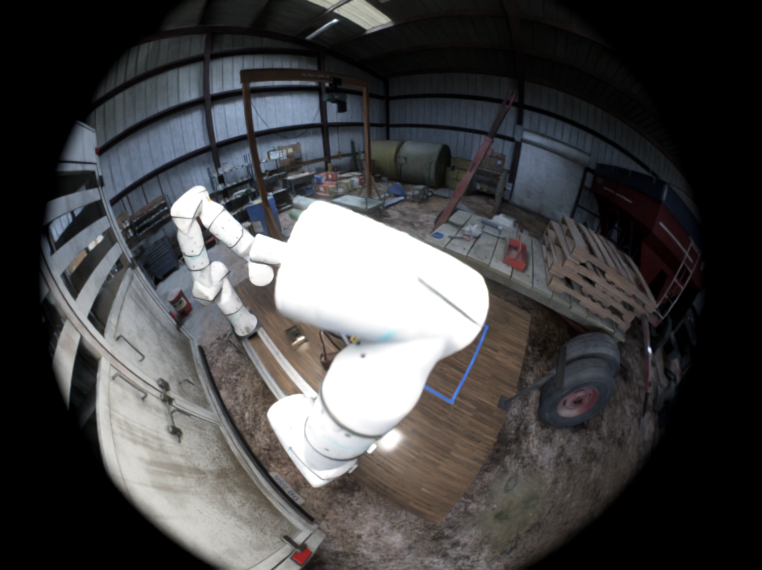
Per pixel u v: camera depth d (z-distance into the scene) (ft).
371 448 1.693
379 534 1.458
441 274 0.460
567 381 2.547
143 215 6.459
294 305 0.383
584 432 2.003
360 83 8.201
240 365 5.183
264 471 2.027
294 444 0.798
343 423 0.502
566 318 4.334
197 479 0.647
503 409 1.927
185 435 1.184
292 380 2.495
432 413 2.093
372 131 22.593
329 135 18.183
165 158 6.753
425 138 21.675
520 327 3.015
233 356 5.404
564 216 4.624
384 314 0.414
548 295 3.972
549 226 5.311
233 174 12.514
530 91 9.362
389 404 0.479
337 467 0.664
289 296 0.368
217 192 11.640
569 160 10.664
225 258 10.504
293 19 4.990
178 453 0.758
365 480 1.401
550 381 3.155
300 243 0.353
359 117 19.739
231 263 10.000
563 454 1.874
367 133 10.741
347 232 0.397
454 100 15.938
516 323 3.102
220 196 12.467
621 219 5.270
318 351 2.922
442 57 11.143
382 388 0.495
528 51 4.396
